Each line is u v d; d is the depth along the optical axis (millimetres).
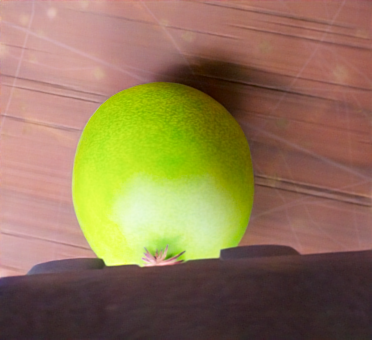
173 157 143
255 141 168
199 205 142
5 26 175
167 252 143
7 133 175
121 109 151
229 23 169
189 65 170
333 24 166
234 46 169
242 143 153
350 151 166
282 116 168
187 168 143
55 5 173
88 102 173
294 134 167
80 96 173
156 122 147
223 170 145
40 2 174
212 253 145
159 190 142
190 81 170
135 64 171
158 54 171
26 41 174
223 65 169
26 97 174
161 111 148
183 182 142
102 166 146
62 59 173
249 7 168
